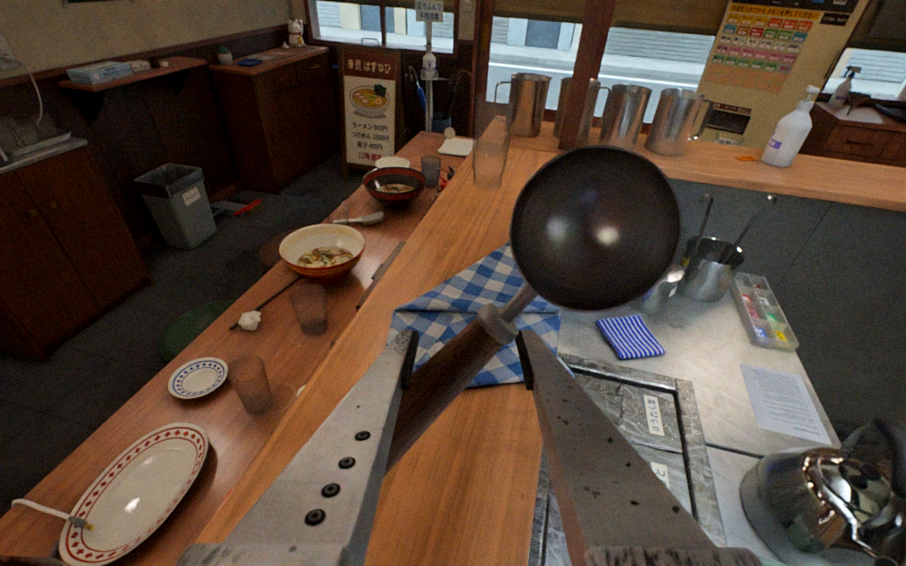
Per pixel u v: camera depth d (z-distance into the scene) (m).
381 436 0.099
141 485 0.649
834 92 2.722
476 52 3.236
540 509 0.513
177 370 0.807
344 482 0.085
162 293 2.262
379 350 0.587
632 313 1.070
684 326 1.041
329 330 0.940
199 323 1.321
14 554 0.576
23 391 1.743
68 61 1.988
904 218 1.125
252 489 0.430
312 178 3.464
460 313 0.654
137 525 0.605
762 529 0.653
